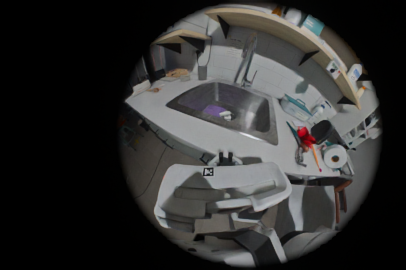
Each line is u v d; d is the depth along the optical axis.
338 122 0.454
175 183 0.055
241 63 0.412
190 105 0.326
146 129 0.617
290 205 0.122
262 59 0.369
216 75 0.501
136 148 0.405
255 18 0.103
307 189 0.159
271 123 0.320
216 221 0.466
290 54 0.295
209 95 0.473
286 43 0.243
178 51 0.257
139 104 0.124
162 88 0.242
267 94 0.579
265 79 0.484
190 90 0.295
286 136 0.305
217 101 0.573
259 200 0.061
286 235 0.055
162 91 0.228
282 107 0.479
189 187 0.060
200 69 0.341
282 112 0.446
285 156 0.236
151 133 0.679
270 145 0.244
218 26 0.178
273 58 0.348
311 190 0.159
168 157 0.672
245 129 0.248
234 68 0.448
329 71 0.173
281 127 0.333
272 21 0.101
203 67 0.340
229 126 0.232
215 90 0.498
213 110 0.487
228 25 0.174
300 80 0.414
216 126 0.220
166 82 0.291
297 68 0.355
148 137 0.619
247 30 0.213
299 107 0.418
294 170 0.211
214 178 0.083
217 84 0.467
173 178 0.059
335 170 0.298
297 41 0.178
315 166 0.254
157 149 0.633
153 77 0.409
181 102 0.255
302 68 0.341
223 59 0.392
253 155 0.202
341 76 0.172
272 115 0.368
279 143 0.264
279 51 0.300
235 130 0.231
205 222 0.414
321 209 0.115
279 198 0.063
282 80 0.458
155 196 0.305
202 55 0.350
